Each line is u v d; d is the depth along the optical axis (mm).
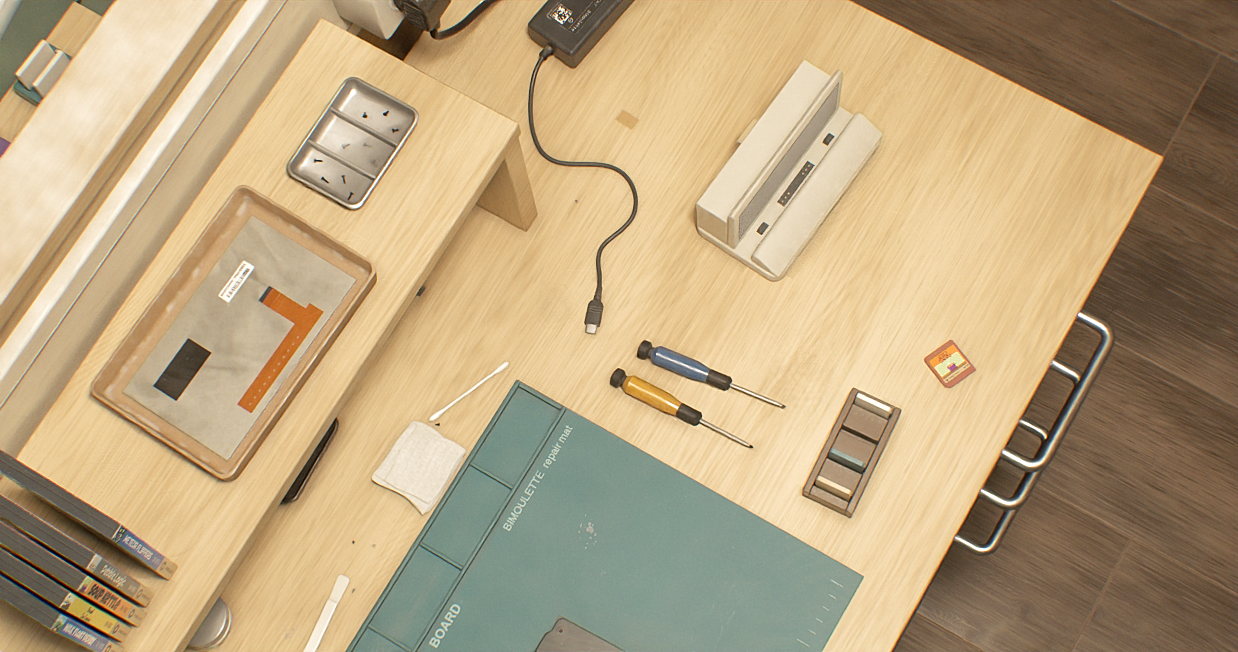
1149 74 2374
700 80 1586
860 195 1547
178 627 1289
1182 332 2271
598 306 1524
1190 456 2226
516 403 1509
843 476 1460
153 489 1319
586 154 1572
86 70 1275
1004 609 2185
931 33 2408
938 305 1515
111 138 1258
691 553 1464
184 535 1308
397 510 1490
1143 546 2197
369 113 1393
